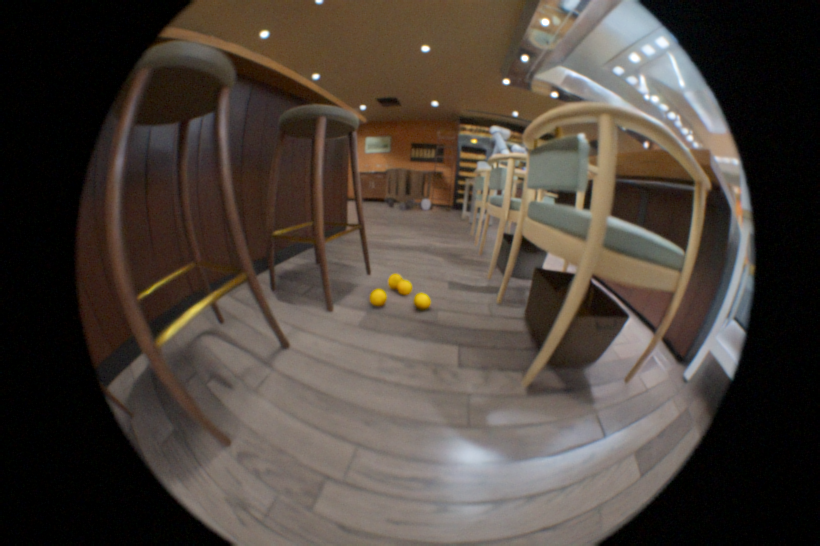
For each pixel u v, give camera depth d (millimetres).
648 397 172
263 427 213
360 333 567
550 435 233
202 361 279
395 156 4937
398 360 480
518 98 2390
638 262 209
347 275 940
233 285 287
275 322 410
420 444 261
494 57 1455
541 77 1323
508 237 1275
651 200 481
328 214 1412
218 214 524
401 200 3548
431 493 158
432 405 353
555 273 649
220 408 196
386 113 4031
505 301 794
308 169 1070
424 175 3880
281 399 297
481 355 504
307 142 983
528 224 506
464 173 4302
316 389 352
